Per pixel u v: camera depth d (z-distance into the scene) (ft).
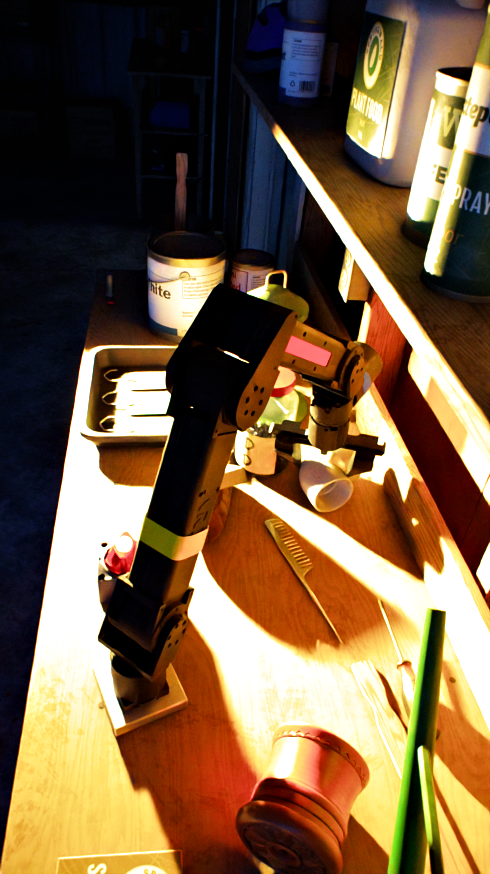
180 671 2.509
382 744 2.337
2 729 5.128
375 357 2.860
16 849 1.980
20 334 10.176
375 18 2.163
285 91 3.259
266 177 8.318
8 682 5.452
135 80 13.111
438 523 2.862
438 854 1.489
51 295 11.360
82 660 2.514
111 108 17.891
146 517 2.078
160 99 14.357
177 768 2.212
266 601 2.813
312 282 4.990
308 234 5.639
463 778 2.261
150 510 2.069
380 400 3.636
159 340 4.595
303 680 2.519
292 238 5.747
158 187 16.901
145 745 2.267
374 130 2.214
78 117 17.868
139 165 14.133
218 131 13.313
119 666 2.234
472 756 2.327
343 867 2.010
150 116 13.986
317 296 4.843
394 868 1.705
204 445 1.929
